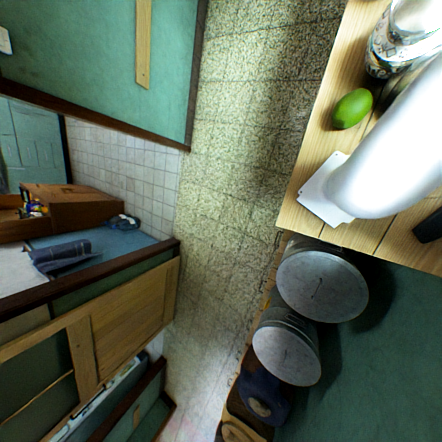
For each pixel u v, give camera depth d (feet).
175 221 6.105
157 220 6.654
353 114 0.991
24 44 1.995
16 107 7.596
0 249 4.609
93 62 2.575
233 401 3.913
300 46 3.215
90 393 4.517
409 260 1.120
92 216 6.727
